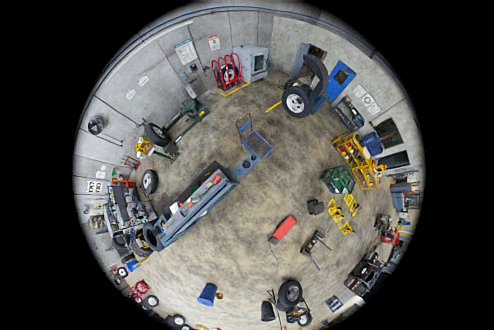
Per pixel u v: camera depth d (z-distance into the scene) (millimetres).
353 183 1745
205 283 1998
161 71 1349
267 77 3486
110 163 1500
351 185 1744
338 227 2309
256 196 2595
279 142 2852
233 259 2255
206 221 2482
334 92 2570
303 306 1471
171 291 1675
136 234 1536
